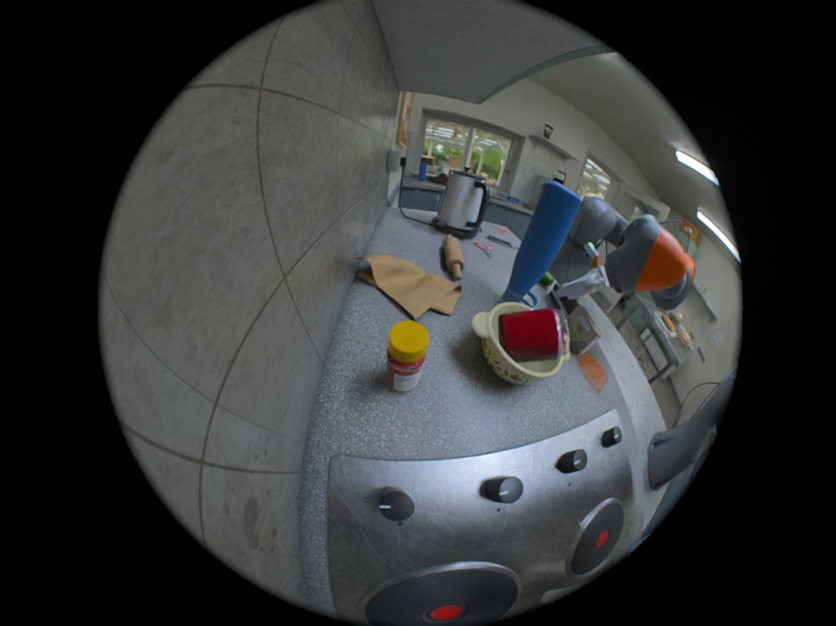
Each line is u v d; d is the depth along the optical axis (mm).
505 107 1136
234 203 62
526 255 293
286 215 119
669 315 741
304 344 180
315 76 62
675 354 393
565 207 208
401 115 594
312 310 198
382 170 505
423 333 178
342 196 236
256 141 56
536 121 1183
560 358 223
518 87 906
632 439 157
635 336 1912
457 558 76
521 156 1540
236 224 69
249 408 84
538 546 69
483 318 260
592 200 439
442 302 343
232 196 58
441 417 213
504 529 101
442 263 476
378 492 134
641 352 1642
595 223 450
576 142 1228
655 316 638
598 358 311
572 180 1620
